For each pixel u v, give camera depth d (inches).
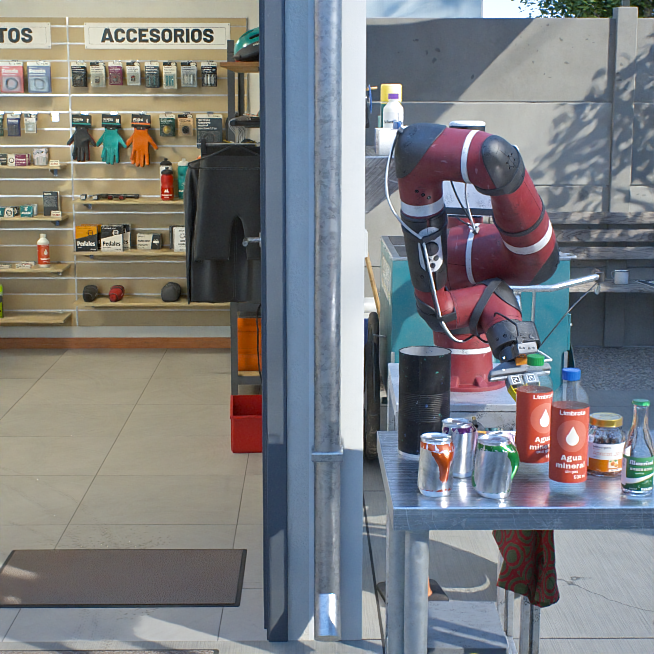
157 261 303.17
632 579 159.12
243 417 214.01
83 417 239.90
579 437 84.81
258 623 145.58
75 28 292.89
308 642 140.51
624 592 154.91
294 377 135.76
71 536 174.52
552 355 194.96
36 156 293.96
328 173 128.64
